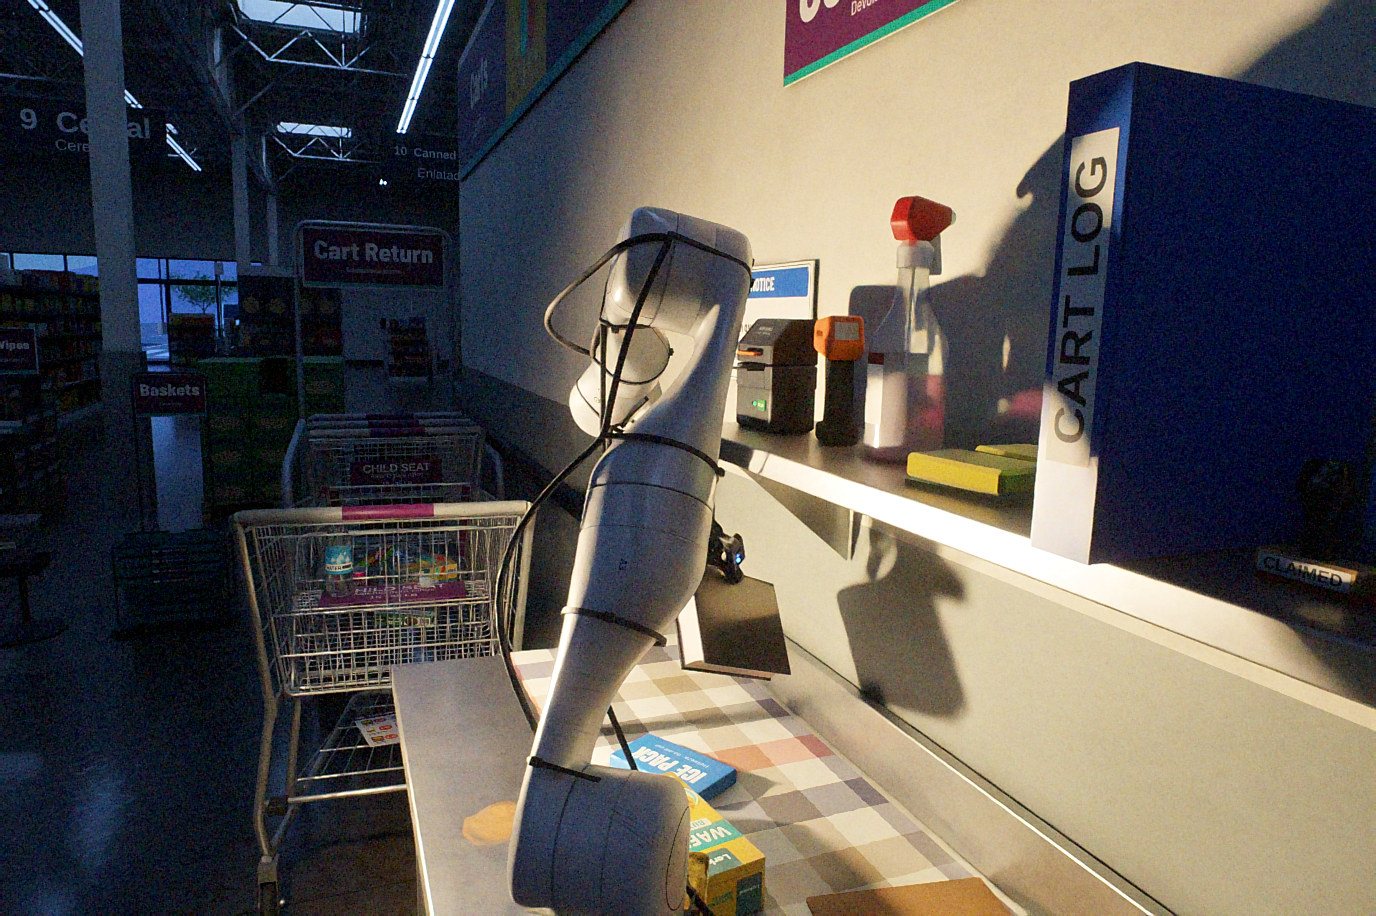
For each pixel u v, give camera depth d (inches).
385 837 98.78
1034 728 37.19
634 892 19.34
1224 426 21.93
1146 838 32.04
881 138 46.06
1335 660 16.43
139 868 91.85
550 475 119.71
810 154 52.96
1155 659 31.45
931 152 42.26
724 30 63.77
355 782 110.27
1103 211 20.08
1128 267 19.92
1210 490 22.10
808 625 55.24
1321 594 19.01
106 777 109.60
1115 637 33.08
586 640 21.92
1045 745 36.62
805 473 35.22
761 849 40.70
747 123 60.80
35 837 96.61
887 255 45.95
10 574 151.70
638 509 22.72
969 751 41.18
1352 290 23.04
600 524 22.93
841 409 40.91
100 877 90.16
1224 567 21.07
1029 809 37.61
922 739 43.70
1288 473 23.16
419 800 44.15
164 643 154.46
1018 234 37.07
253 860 93.86
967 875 39.07
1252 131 20.77
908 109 43.81
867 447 36.79
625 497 22.91
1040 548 22.32
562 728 21.35
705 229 26.11
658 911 19.71
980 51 38.80
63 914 84.40
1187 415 21.37
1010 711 38.52
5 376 153.94
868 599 48.77
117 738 119.70
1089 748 34.42
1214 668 29.29
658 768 46.16
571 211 106.56
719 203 65.69
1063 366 21.38
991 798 38.48
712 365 24.99
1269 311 21.93
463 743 50.20
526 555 86.14
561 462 115.90
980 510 27.06
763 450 38.84
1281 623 17.38
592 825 19.95
